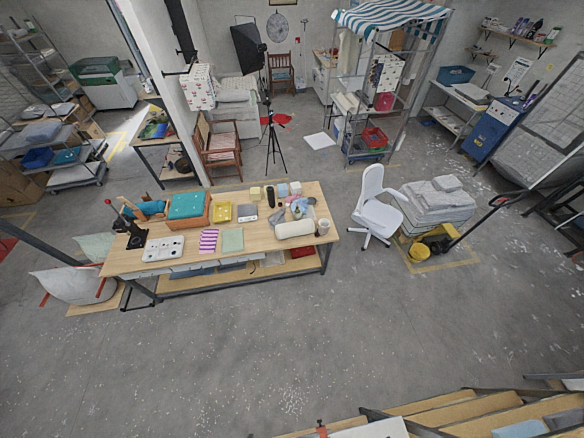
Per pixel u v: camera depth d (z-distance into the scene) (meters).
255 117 4.185
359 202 2.442
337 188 3.524
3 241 2.906
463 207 2.470
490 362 2.008
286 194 2.177
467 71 4.169
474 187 3.512
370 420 1.765
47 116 3.281
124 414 1.800
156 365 2.015
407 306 2.334
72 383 1.935
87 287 2.112
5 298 2.425
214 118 4.204
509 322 2.225
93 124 4.031
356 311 2.306
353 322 2.237
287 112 5.249
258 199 2.158
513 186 3.520
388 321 2.240
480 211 3.185
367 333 2.171
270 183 3.615
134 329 2.212
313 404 1.831
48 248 2.288
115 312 2.319
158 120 3.148
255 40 3.137
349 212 3.193
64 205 3.331
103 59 4.953
